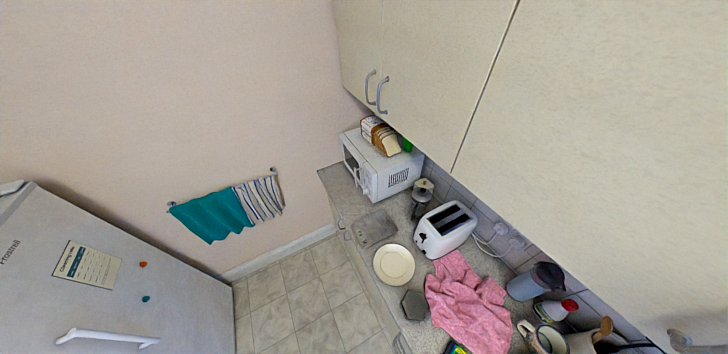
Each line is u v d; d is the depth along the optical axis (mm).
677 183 246
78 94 708
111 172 898
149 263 1056
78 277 743
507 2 328
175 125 896
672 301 287
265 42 855
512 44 343
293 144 1232
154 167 963
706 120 214
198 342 1156
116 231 954
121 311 837
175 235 1258
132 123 824
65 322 664
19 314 580
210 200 1124
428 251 924
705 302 261
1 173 744
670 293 286
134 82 753
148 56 727
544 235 417
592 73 274
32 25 585
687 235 254
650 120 246
